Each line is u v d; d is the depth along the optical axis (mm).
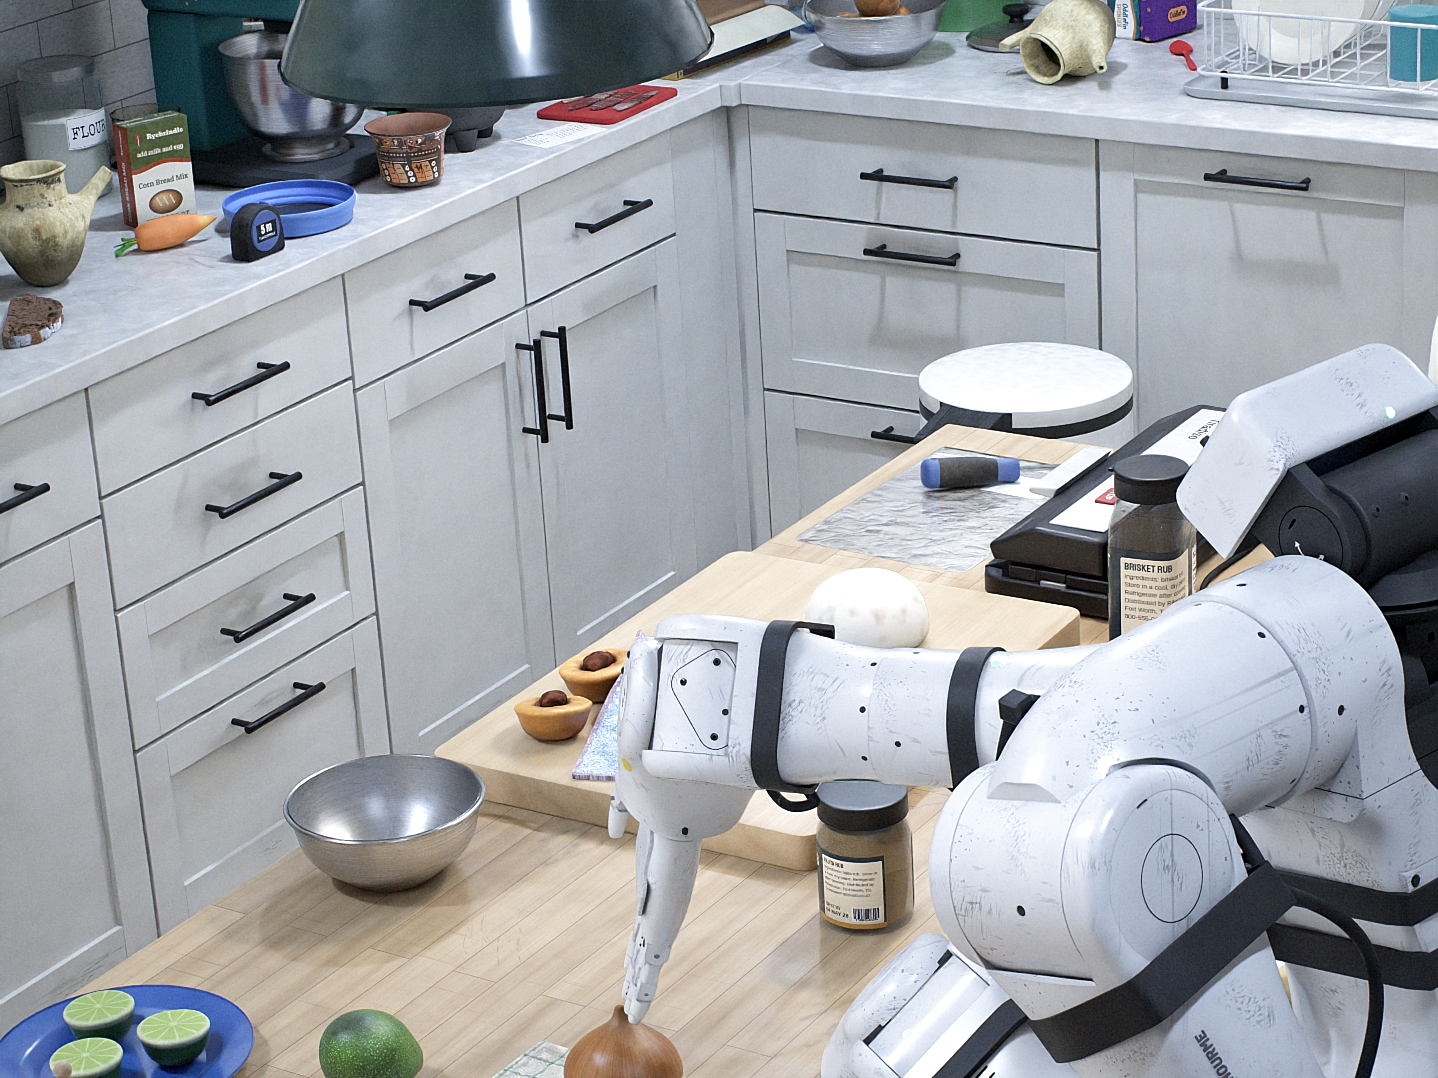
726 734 1909
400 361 4449
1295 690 1417
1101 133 4707
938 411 4530
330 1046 2213
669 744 1919
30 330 3958
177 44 4608
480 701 4735
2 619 3871
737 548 5298
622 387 4945
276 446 4249
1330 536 1473
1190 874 1366
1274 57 4775
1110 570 2832
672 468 5086
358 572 4440
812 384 5154
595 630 4968
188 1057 2302
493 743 2731
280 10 4476
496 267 4607
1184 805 1364
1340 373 1532
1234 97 4721
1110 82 4873
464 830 2538
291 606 4263
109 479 3983
